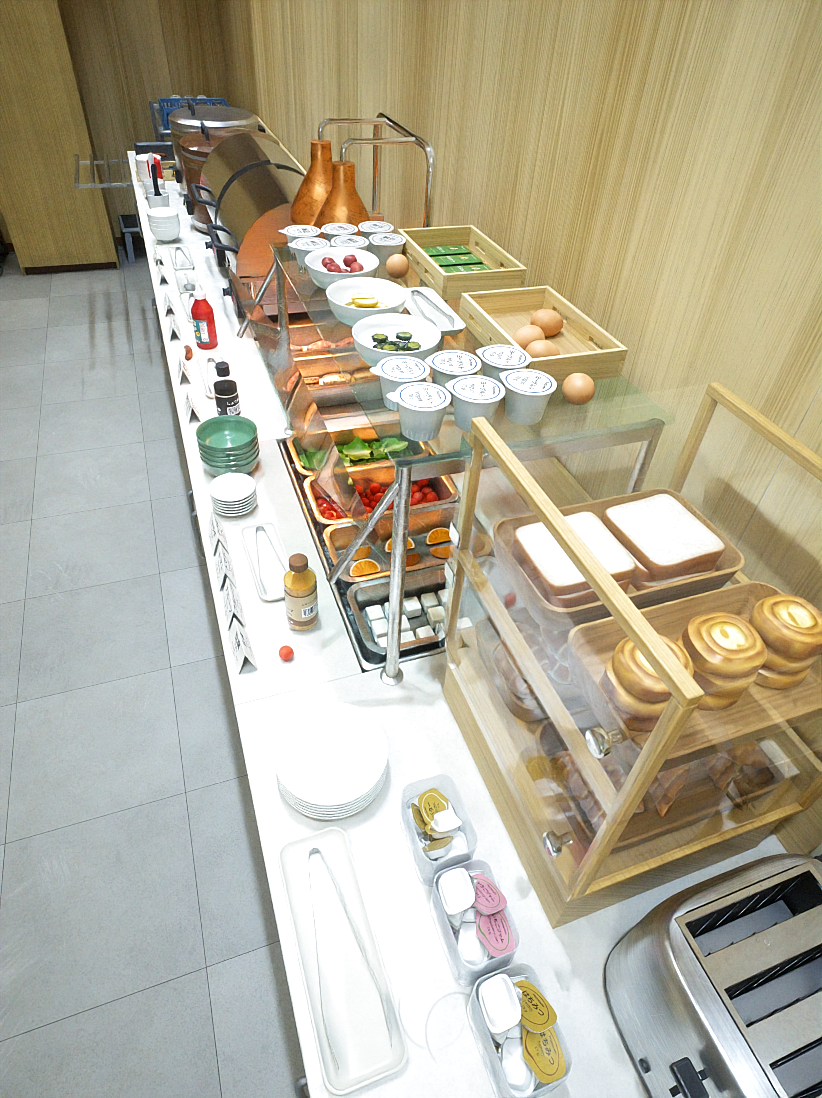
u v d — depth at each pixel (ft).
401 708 3.559
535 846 2.798
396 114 6.012
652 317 3.373
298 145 9.685
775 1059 1.991
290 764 3.106
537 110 3.966
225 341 6.578
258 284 6.333
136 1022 4.788
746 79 2.615
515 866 2.981
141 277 14.722
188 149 8.138
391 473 5.138
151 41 13.831
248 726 3.427
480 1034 2.515
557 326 3.545
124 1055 4.646
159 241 8.518
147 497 9.138
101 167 14.942
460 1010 2.568
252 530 4.514
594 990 2.642
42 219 13.830
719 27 2.686
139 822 5.848
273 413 5.651
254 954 5.147
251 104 12.528
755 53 2.558
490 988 2.351
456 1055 2.463
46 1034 4.708
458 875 2.611
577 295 3.941
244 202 6.288
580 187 3.721
